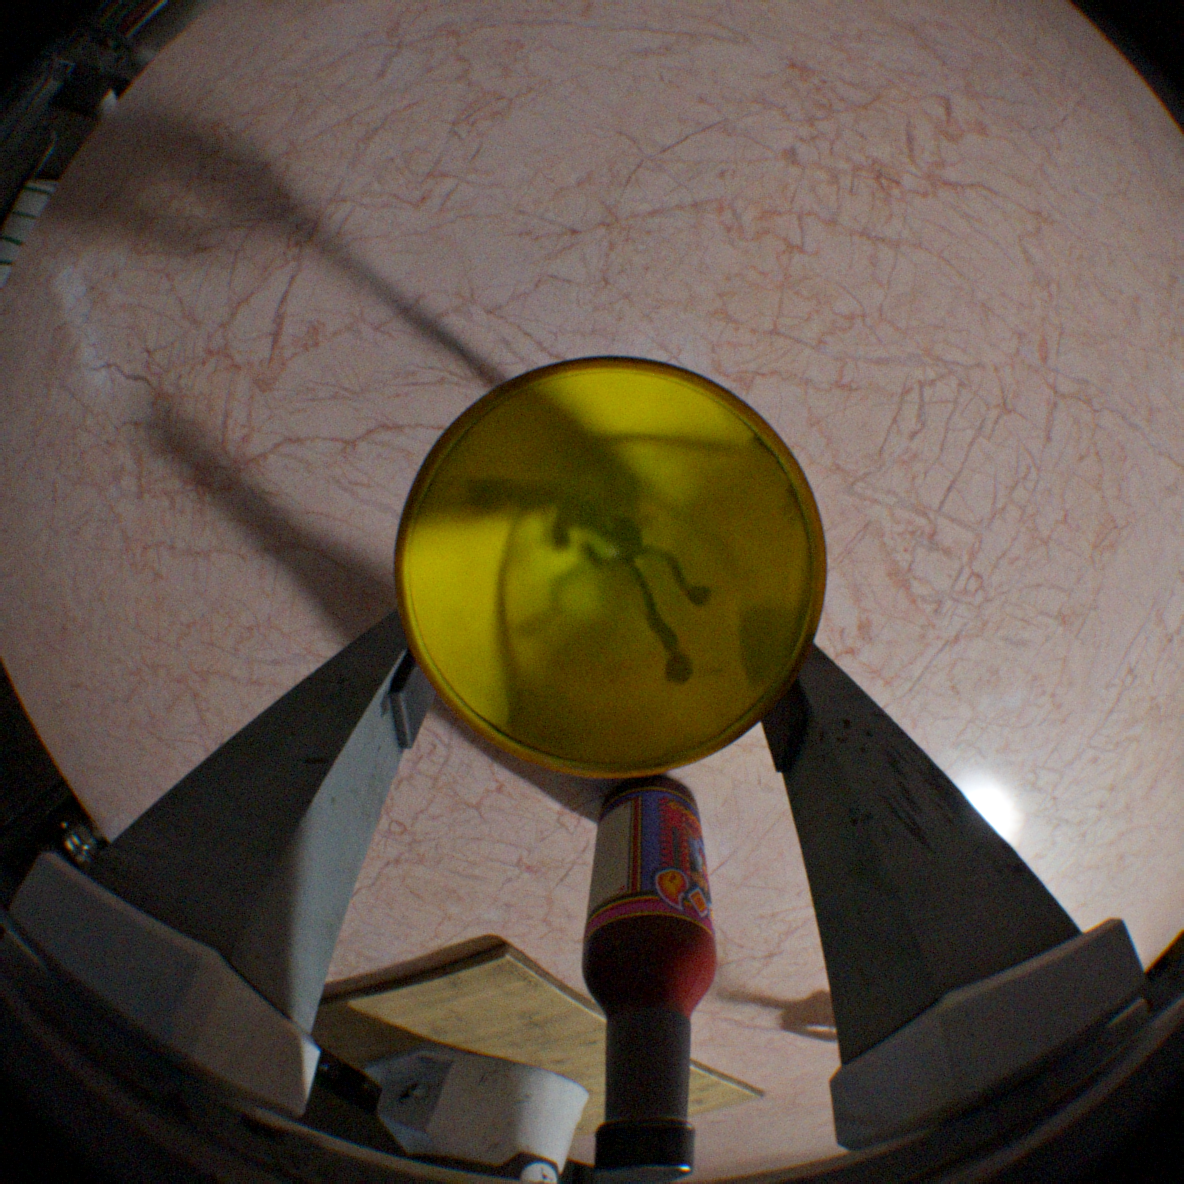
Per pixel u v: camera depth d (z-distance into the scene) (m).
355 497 0.219
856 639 0.217
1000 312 0.174
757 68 0.154
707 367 0.196
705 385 0.062
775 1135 0.371
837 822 0.054
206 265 0.194
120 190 0.177
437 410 0.207
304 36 0.150
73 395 0.215
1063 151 0.134
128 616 0.247
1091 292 0.160
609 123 0.170
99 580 0.244
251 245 0.191
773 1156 0.405
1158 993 0.628
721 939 0.266
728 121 0.166
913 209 0.167
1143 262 0.143
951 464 0.195
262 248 0.191
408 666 0.074
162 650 0.249
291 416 0.212
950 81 0.137
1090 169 0.132
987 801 0.234
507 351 0.200
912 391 0.190
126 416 0.216
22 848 0.924
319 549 0.226
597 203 0.182
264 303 0.199
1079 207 0.145
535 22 0.153
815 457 0.201
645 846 0.187
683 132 0.169
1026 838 0.239
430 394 0.206
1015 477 0.193
